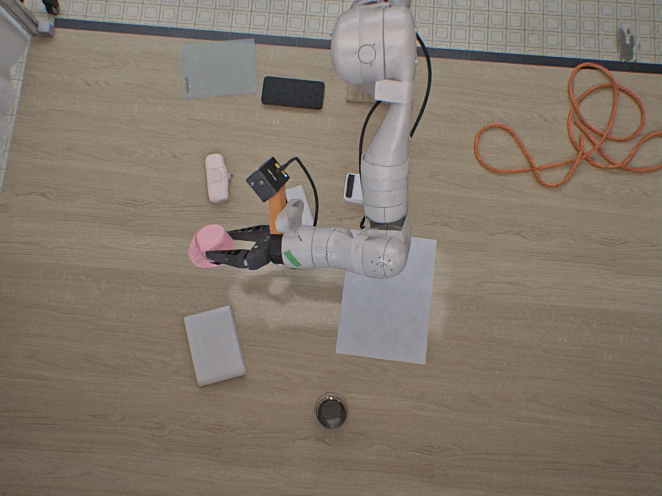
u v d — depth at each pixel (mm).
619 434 1207
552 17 2265
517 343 1242
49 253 1279
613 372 1231
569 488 1187
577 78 1358
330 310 1255
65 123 1336
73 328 1248
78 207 1299
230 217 1294
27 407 1217
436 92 1351
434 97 1349
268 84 1341
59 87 1353
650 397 1221
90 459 1197
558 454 1199
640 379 1228
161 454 1199
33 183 1309
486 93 1351
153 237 1286
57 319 1251
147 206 1299
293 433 1207
